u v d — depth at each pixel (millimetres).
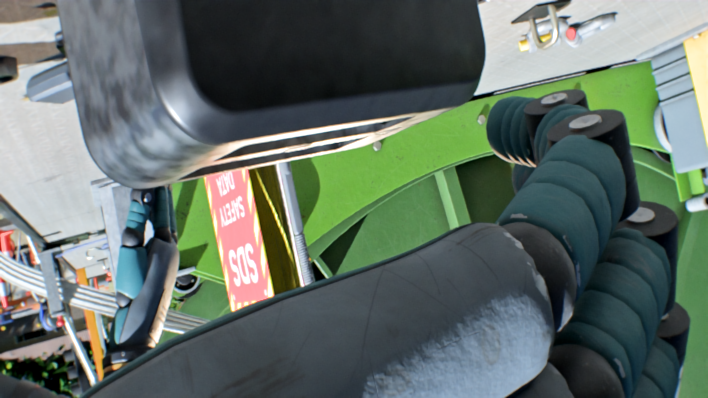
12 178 1404
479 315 94
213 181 1434
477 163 2238
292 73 464
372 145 2037
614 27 1681
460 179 2217
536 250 103
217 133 437
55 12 699
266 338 89
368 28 508
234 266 1408
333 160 2001
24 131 1100
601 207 118
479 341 94
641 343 123
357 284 95
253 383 85
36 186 1562
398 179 2050
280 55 460
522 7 1260
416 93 533
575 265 108
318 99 474
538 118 151
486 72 1819
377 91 506
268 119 455
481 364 94
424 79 536
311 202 1973
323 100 477
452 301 94
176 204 1871
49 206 1883
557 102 152
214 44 431
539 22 1415
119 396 84
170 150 455
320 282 98
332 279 98
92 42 471
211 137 437
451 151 2103
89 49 476
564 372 111
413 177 2063
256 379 85
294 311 92
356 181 2015
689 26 1963
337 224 2026
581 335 118
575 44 1559
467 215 2153
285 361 87
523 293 97
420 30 539
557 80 2335
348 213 2000
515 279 97
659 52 2219
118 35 445
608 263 135
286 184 889
